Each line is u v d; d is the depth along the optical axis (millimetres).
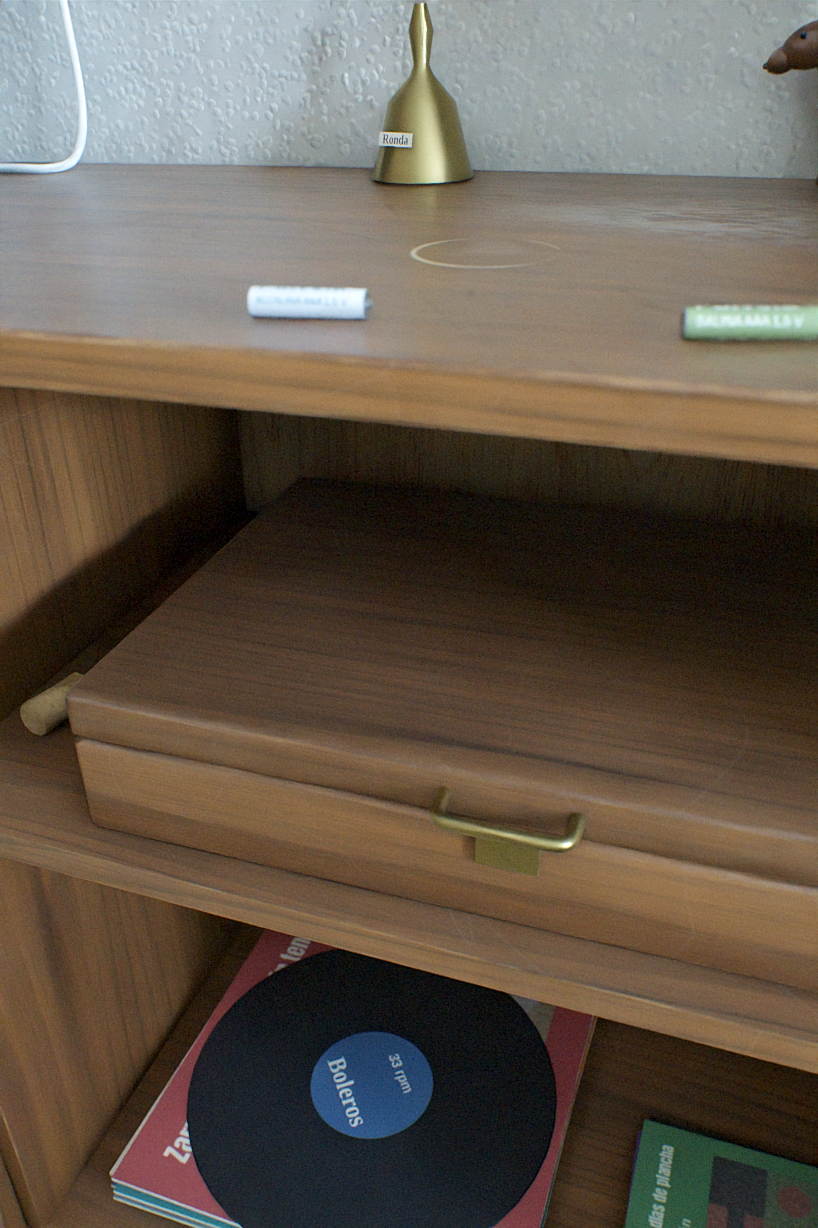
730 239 487
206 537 862
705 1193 782
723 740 478
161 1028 917
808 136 656
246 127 775
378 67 724
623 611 583
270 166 766
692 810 437
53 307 400
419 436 832
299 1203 770
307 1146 810
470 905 500
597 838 455
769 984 463
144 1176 793
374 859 506
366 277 432
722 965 467
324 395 342
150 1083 895
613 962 476
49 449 656
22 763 614
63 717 639
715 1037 453
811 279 413
